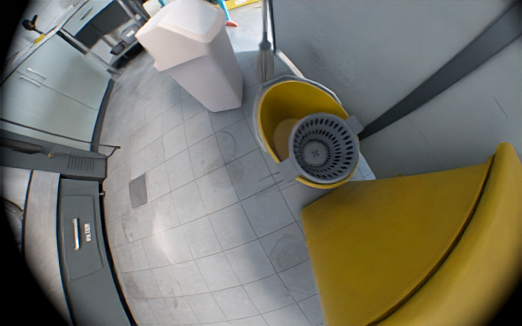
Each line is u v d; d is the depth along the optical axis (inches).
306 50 20.98
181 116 28.67
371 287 2.73
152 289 13.69
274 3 20.16
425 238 3.04
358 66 13.09
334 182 11.41
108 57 41.27
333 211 12.30
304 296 14.35
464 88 4.43
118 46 34.89
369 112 15.03
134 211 20.48
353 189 15.09
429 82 6.50
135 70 41.62
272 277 16.14
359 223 7.49
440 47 4.82
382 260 3.60
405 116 10.23
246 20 44.42
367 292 2.62
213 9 14.86
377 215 6.99
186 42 11.14
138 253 16.76
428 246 2.65
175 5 10.54
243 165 23.65
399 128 11.49
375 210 7.70
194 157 24.71
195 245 18.39
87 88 25.26
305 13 15.35
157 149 25.93
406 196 6.50
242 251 18.10
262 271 16.63
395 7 5.96
